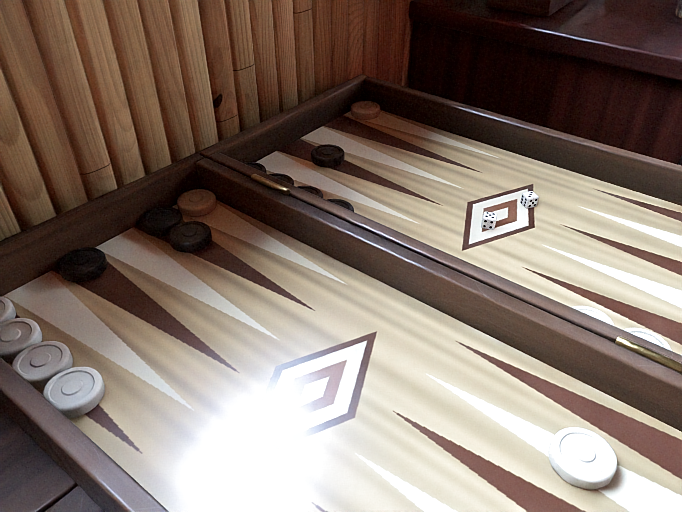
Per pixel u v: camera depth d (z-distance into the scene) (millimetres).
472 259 458
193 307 415
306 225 461
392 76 872
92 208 460
